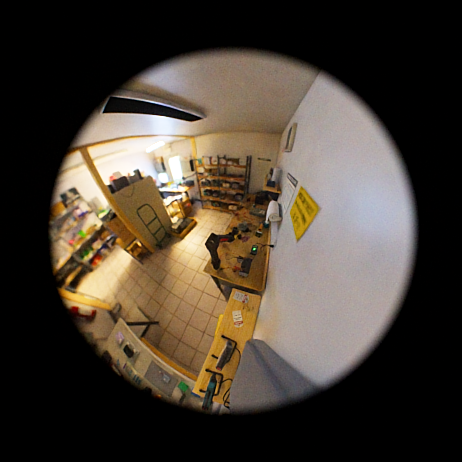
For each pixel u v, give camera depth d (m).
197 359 0.689
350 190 0.141
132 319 0.835
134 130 0.644
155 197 1.755
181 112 0.577
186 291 1.434
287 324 0.246
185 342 0.844
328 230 0.218
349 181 0.141
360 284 0.085
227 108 0.679
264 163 2.139
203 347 0.828
